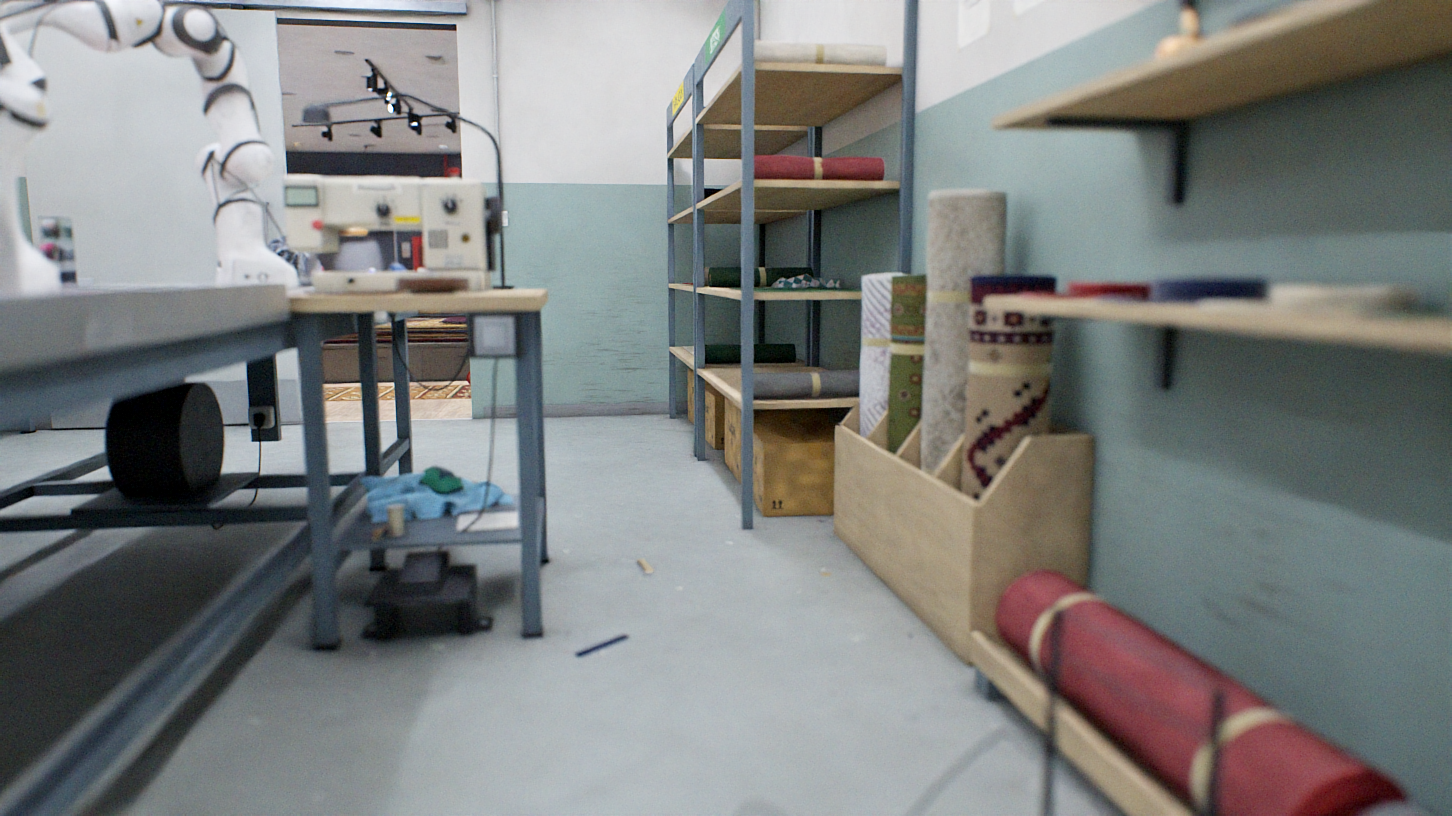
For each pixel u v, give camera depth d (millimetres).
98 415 5153
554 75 5325
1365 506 1333
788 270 4090
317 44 9026
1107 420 1976
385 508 2479
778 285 3836
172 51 2353
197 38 2291
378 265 17502
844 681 1979
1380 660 1314
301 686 1960
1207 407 1661
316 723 1799
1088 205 2029
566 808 1513
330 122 2248
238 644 2182
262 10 5051
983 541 2014
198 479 2758
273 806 1520
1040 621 1771
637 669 2041
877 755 1677
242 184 2509
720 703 1879
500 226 2344
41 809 1159
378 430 2671
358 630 2266
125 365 1307
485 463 4235
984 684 1897
